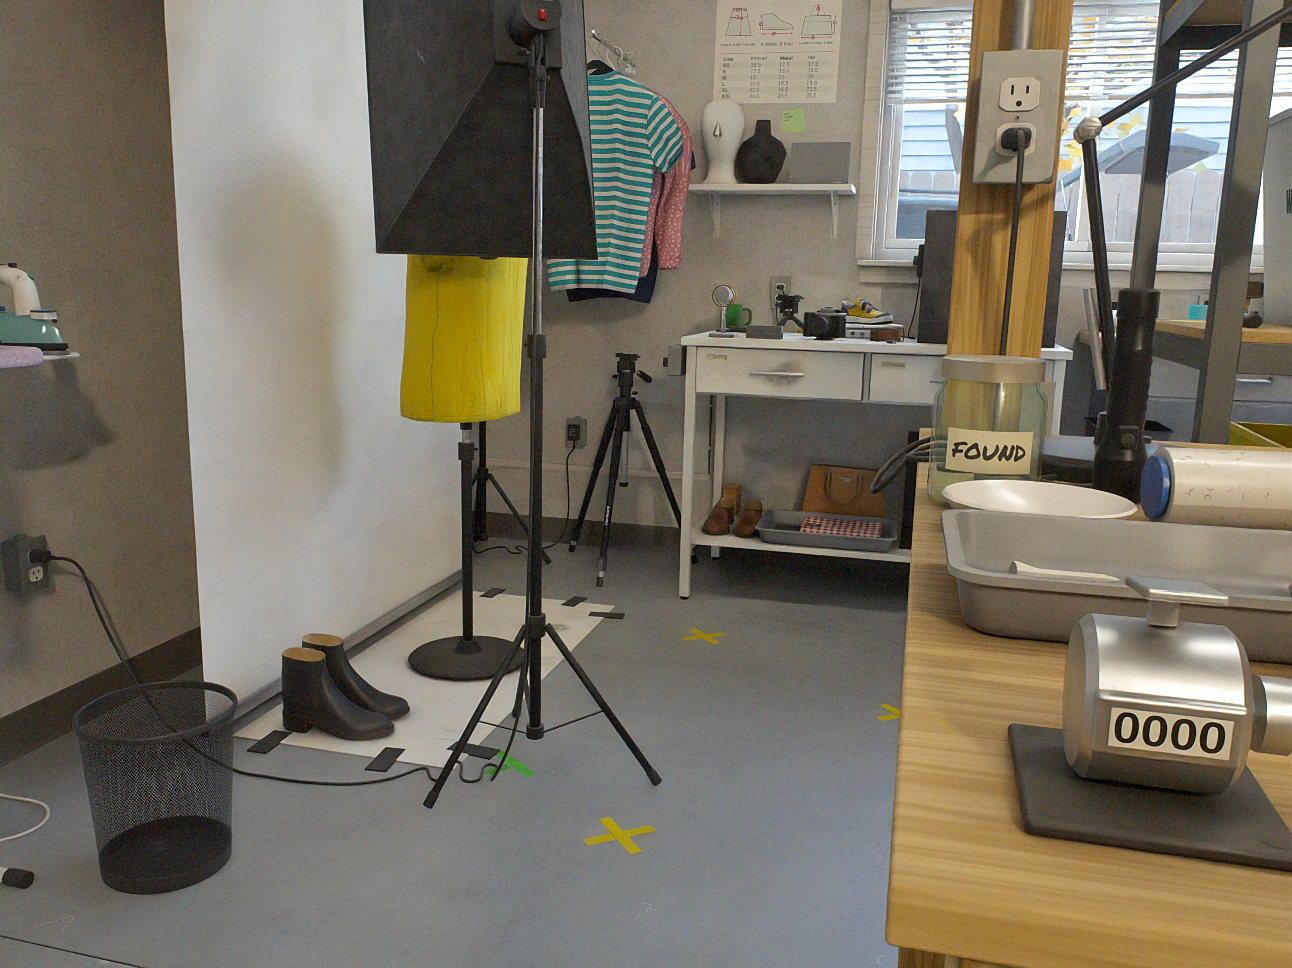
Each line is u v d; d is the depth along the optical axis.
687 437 3.391
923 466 0.889
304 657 2.437
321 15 2.546
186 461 2.720
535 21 1.949
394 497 3.081
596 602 3.445
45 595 2.304
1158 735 0.285
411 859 1.900
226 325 2.285
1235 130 1.091
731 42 3.704
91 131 2.335
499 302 2.591
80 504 2.383
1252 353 1.123
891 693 2.729
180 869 1.781
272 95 2.383
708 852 1.946
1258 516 0.650
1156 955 0.251
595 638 3.098
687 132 3.509
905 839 0.287
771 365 3.278
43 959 1.599
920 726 0.361
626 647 3.028
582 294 3.748
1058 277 3.139
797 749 2.387
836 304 3.771
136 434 2.538
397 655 2.910
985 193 1.020
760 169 3.644
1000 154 0.960
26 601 2.255
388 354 2.986
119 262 2.445
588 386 4.070
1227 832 0.284
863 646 3.082
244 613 2.421
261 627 2.489
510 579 3.686
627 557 4.016
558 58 2.062
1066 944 0.256
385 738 2.386
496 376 2.620
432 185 2.180
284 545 2.557
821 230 3.739
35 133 2.190
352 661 2.857
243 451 2.374
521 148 2.171
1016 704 0.382
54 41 2.219
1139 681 0.289
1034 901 0.259
